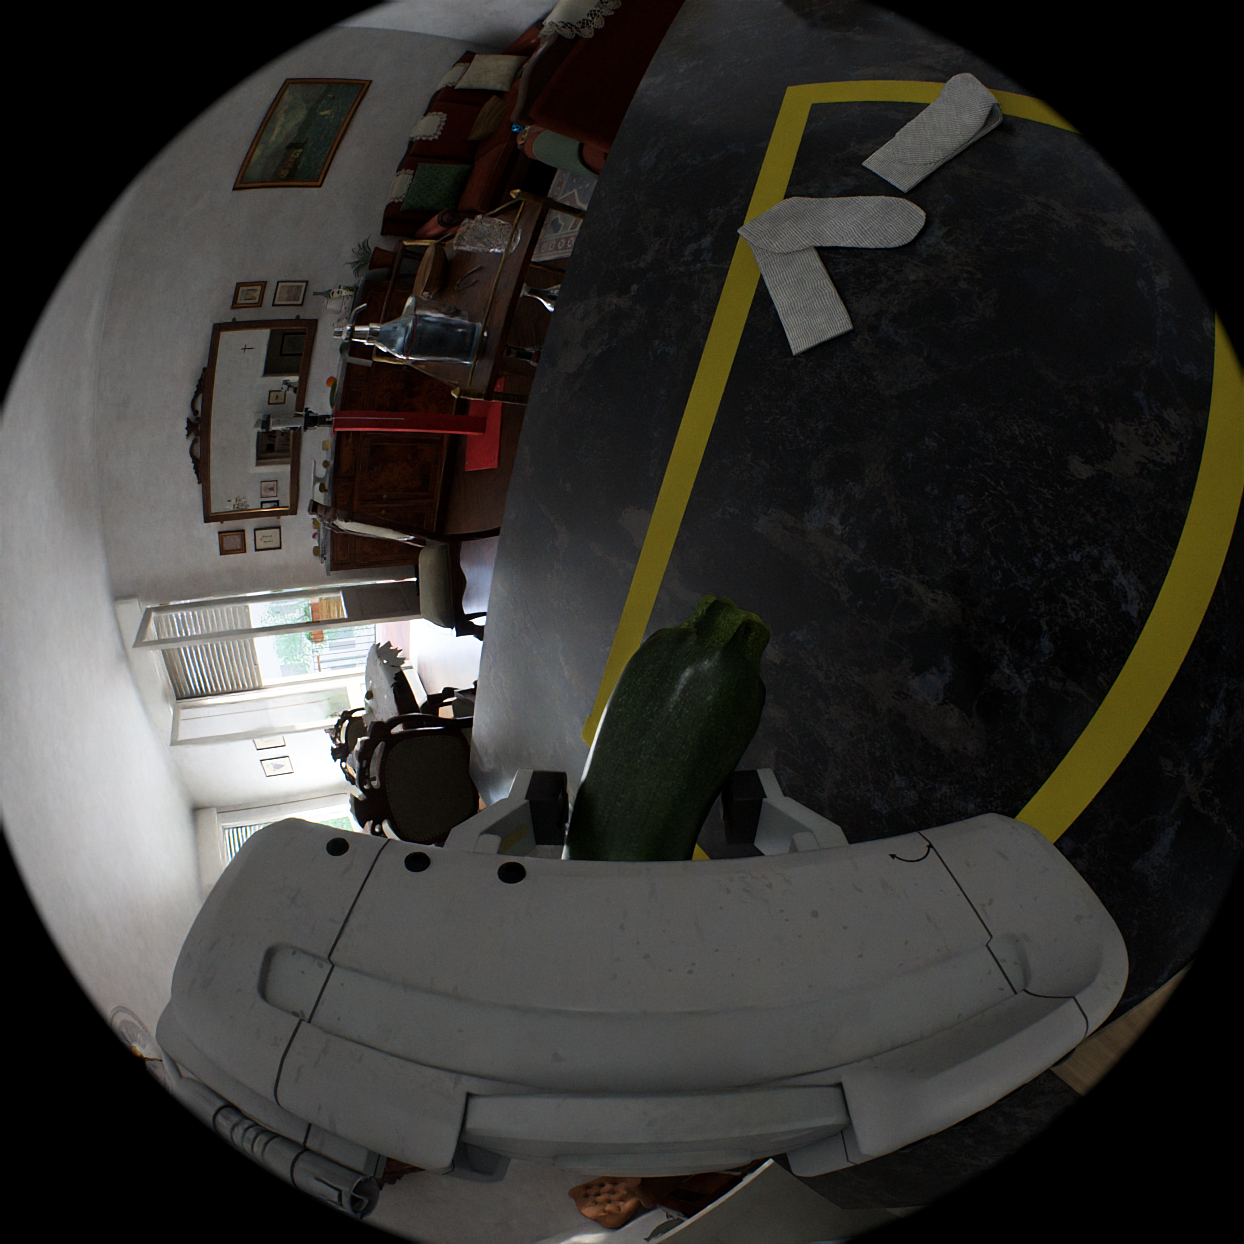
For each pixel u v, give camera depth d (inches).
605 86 20.38
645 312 17.29
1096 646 6.93
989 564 9.16
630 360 18.36
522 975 2.43
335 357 98.85
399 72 46.58
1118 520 6.15
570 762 25.25
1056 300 5.90
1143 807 5.37
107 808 57.51
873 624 11.94
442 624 80.70
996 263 6.84
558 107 21.40
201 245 51.25
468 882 3.21
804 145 9.68
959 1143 5.65
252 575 115.39
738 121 11.17
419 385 103.13
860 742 12.44
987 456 8.75
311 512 67.15
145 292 46.70
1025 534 8.28
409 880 3.13
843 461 12.04
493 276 30.39
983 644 9.45
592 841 4.75
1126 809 5.81
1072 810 7.17
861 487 11.74
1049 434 7.27
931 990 2.00
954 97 4.38
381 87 48.17
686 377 16.14
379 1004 2.03
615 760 5.06
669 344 16.54
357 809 49.20
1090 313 5.23
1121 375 5.13
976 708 9.64
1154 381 4.34
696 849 18.14
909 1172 6.58
